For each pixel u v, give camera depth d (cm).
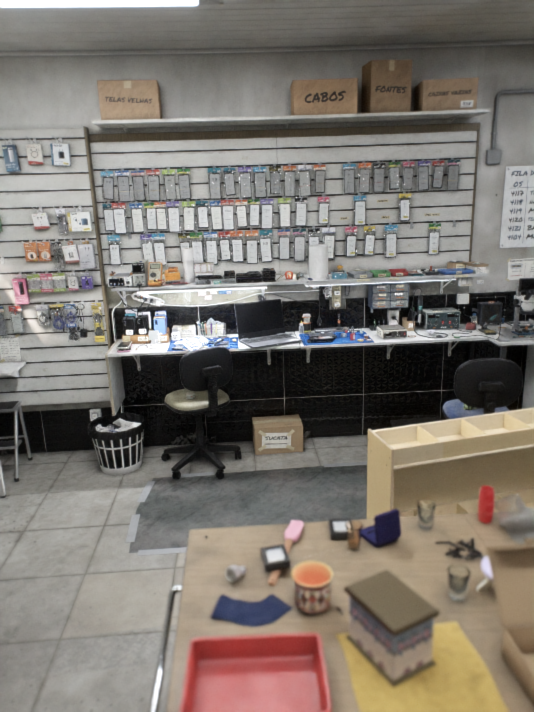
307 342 397.9
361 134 396.8
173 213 399.7
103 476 404.7
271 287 423.1
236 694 114.9
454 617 133.7
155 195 397.1
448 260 423.4
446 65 390.5
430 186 408.8
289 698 113.6
